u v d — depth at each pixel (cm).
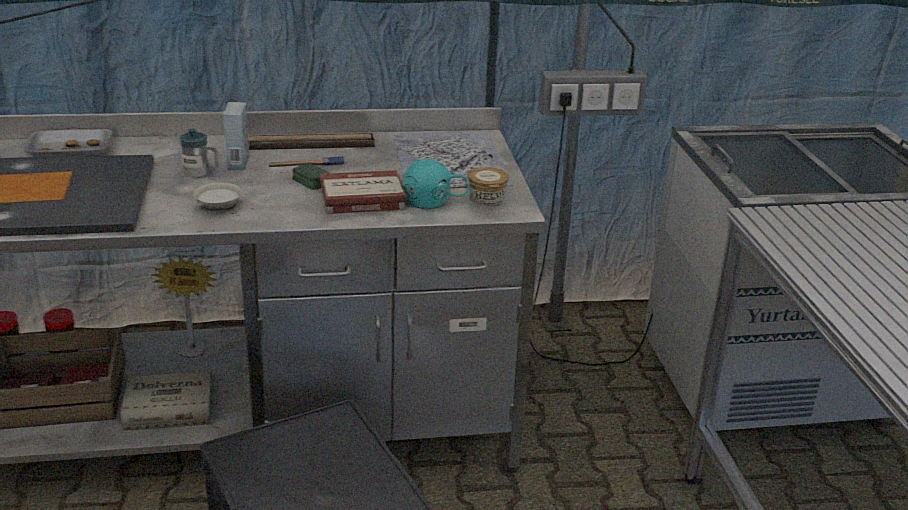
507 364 276.7
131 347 313.1
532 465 301.2
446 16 320.3
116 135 290.1
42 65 304.3
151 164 271.1
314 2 310.2
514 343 273.8
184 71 314.5
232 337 320.7
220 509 237.2
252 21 310.0
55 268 336.2
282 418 272.2
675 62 339.2
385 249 253.1
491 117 307.8
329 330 261.6
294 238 245.9
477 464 300.3
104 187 255.2
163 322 360.0
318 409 251.8
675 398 334.4
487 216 256.5
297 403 270.7
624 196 361.1
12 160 267.0
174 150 284.0
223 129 294.8
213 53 312.5
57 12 298.8
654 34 333.7
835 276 229.9
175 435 276.9
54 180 257.0
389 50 322.8
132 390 283.1
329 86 323.9
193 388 285.3
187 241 241.4
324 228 246.4
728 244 261.5
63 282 339.6
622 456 307.3
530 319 272.8
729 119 353.2
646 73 340.5
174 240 240.7
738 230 255.0
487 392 280.1
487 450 306.3
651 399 333.3
